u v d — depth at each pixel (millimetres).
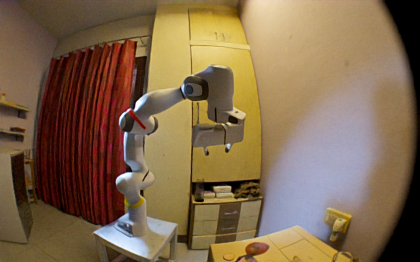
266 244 379
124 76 1444
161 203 1207
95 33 1791
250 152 1192
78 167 1366
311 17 371
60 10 1251
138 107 675
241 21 1388
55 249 637
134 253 489
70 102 1491
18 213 548
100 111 1459
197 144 485
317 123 517
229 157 1207
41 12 1109
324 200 372
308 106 591
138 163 731
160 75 1366
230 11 1420
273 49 889
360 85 191
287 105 814
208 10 1445
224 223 1014
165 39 1424
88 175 1329
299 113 683
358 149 218
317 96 504
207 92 418
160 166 1254
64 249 691
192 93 444
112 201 1316
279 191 826
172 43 1408
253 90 1262
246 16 1218
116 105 1413
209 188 1311
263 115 1191
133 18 1752
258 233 950
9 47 898
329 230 253
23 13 878
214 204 1050
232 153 1209
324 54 383
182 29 1426
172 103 626
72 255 661
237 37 1355
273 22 775
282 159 858
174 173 1235
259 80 1225
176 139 1272
